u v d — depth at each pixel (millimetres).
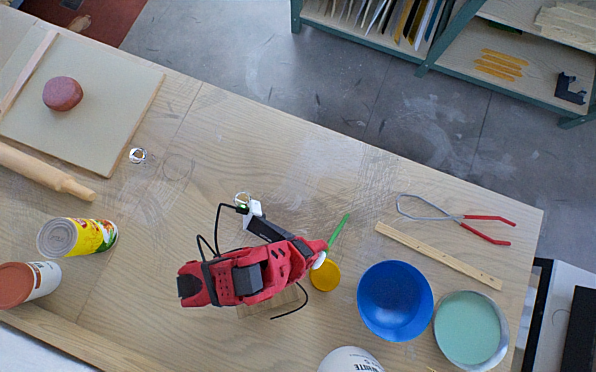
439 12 1477
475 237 536
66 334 464
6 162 522
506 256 529
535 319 813
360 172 564
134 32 1630
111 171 555
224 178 560
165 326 500
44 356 438
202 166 565
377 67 1584
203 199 551
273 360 489
